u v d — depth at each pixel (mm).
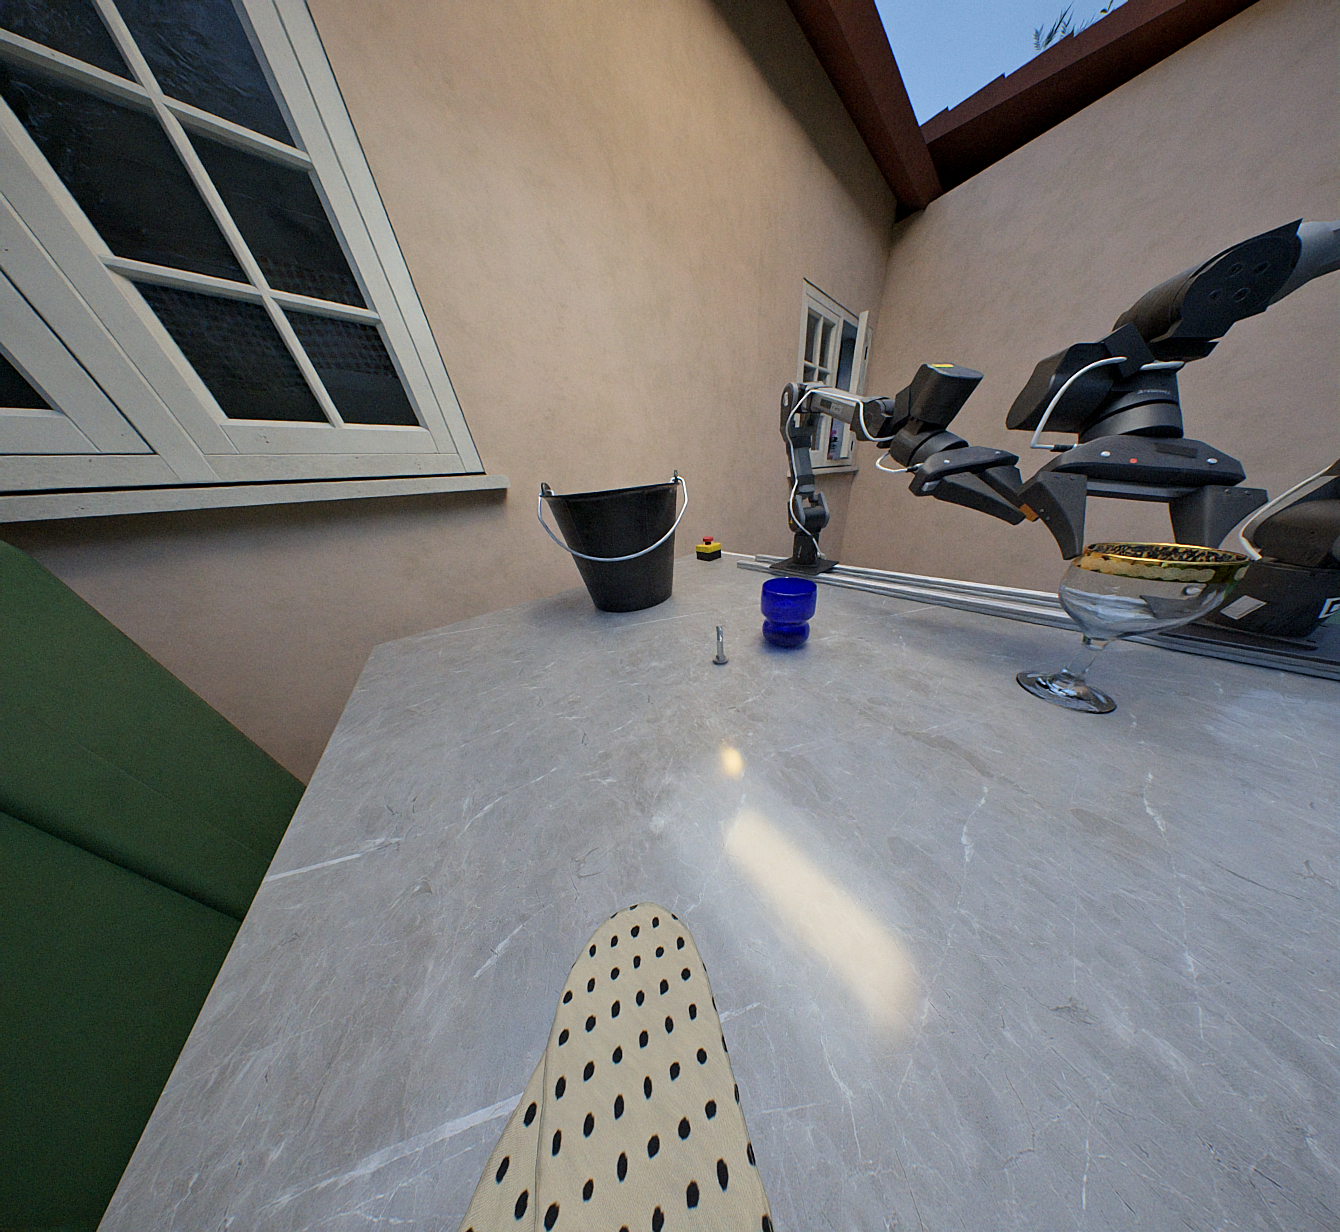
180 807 341
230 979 172
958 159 1558
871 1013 141
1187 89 1087
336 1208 112
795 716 319
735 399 1273
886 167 1452
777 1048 135
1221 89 1050
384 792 279
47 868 248
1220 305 245
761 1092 126
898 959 156
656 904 185
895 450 438
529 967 166
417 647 574
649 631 544
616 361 897
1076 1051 128
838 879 189
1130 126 1178
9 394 1219
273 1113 132
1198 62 1060
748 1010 145
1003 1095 120
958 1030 135
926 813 219
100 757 300
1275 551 321
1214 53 1039
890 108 1168
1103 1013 135
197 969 303
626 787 261
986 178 1455
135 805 306
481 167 609
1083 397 295
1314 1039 125
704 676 401
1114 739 260
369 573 666
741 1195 107
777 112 1026
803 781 251
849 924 170
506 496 802
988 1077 124
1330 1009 131
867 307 1796
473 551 787
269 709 622
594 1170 112
